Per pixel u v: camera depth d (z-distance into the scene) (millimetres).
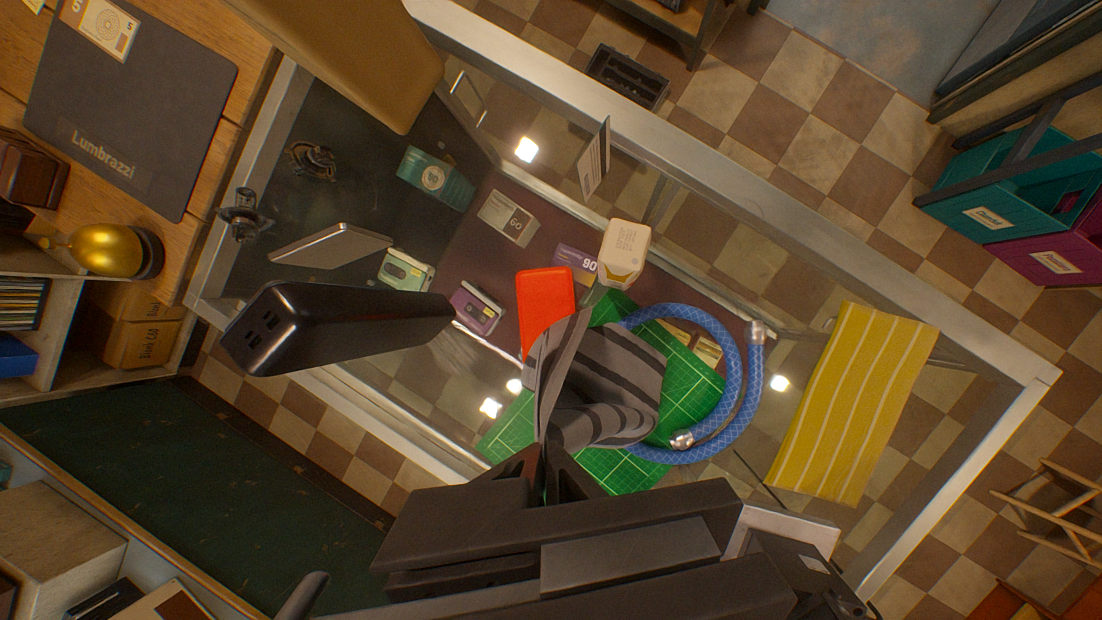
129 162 329
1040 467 1159
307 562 1084
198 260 347
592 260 527
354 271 579
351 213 503
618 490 315
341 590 1068
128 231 315
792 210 285
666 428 305
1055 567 1191
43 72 328
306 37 190
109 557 864
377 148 479
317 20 190
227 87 310
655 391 294
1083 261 920
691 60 1084
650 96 1120
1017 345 279
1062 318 1102
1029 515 1181
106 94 323
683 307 278
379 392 366
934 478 309
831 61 1089
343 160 441
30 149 321
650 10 999
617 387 294
